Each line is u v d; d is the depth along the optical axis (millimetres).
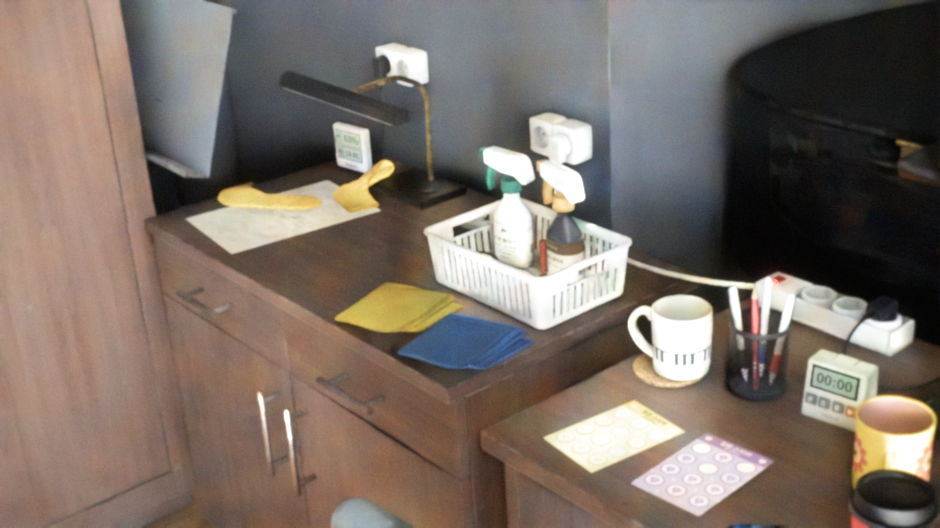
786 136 2000
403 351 1862
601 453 1620
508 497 1738
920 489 1313
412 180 2469
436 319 1960
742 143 2126
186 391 2542
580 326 1916
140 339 2606
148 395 2656
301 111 2882
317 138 2864
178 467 2746
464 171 2478
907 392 1711
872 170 1894
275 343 2168
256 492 2426
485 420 1836
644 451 1620
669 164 2252
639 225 2246
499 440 1663
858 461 1488
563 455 1622
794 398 1714
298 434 2207
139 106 2768
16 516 2531
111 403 2605
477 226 2256
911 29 2304
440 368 1825
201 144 2577
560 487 1584
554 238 1993
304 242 2267
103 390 2585
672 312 1797
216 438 2497
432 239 2045
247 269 2176
